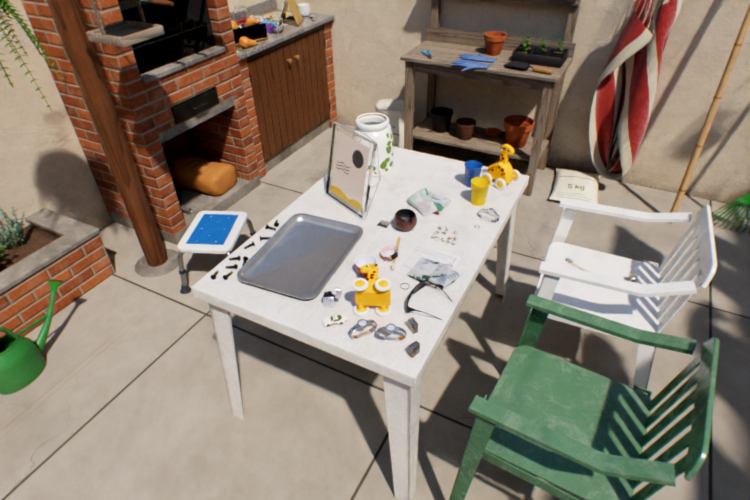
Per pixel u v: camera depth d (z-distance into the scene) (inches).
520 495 69.86
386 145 82.86
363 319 56.26
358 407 81.69
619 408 60.35
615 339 92.10
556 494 53.59
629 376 85.49
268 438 77.60
